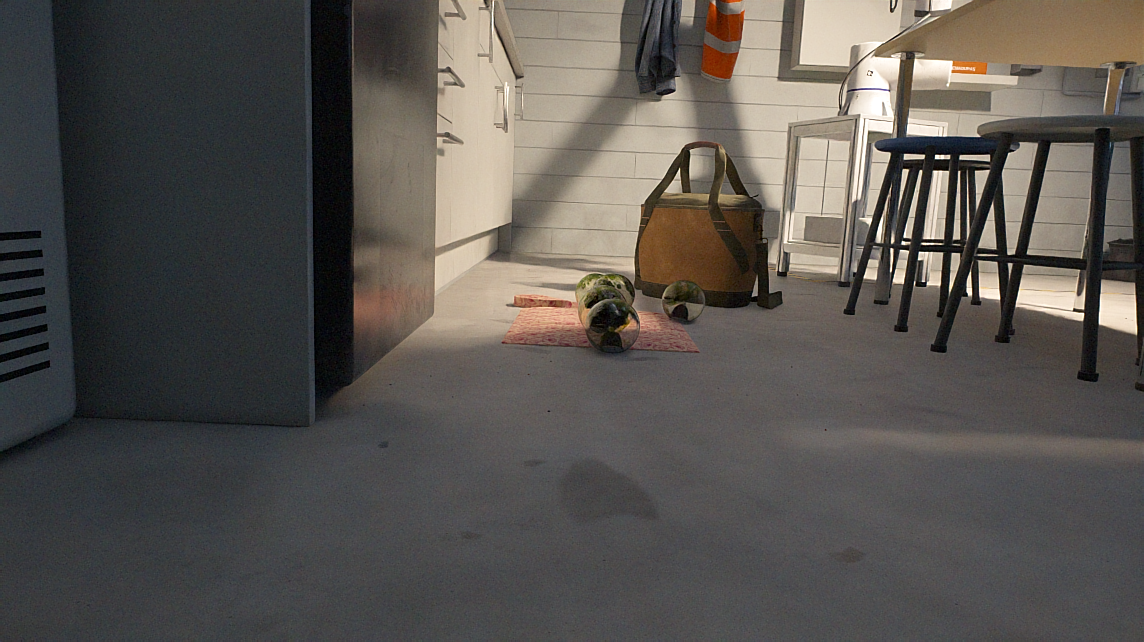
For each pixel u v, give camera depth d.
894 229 2.211
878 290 2.245
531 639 0.451
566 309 1.768
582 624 0.470
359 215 0.859
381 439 0.807
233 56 0.776
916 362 1.369
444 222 1.703
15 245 0.680
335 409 0.911
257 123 0.787
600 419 0.918
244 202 0.799
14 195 0.676
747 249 1.982
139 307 0.817
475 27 2.093
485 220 2.560
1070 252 3.814
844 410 1.011
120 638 0.434
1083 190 3.766
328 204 0.823
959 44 2.004
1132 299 2.748
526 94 3.681
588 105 3.690
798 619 0.486
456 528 0.598
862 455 0.824
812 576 0.545
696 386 1.110
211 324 0.820
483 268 2.845
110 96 0.782
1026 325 1.927
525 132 3.708
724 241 1.972
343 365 0.852
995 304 2.383
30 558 0.521
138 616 0.457
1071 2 1.581
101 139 0.788
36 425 0.718
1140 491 0.750
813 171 3.744
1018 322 1.978
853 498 0.698
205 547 0.548
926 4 2.644
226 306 0.817
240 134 0.788
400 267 1.084
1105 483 0.769
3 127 0.660
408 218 1.125
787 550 0.585
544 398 1.005
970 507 0.689
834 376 1.220
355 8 0.809
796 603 0.506
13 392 0.685
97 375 0.828
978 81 3.464
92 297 0.815
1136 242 1.400
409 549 0.559
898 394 1.116
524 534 0.593
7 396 0.678
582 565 0.546
